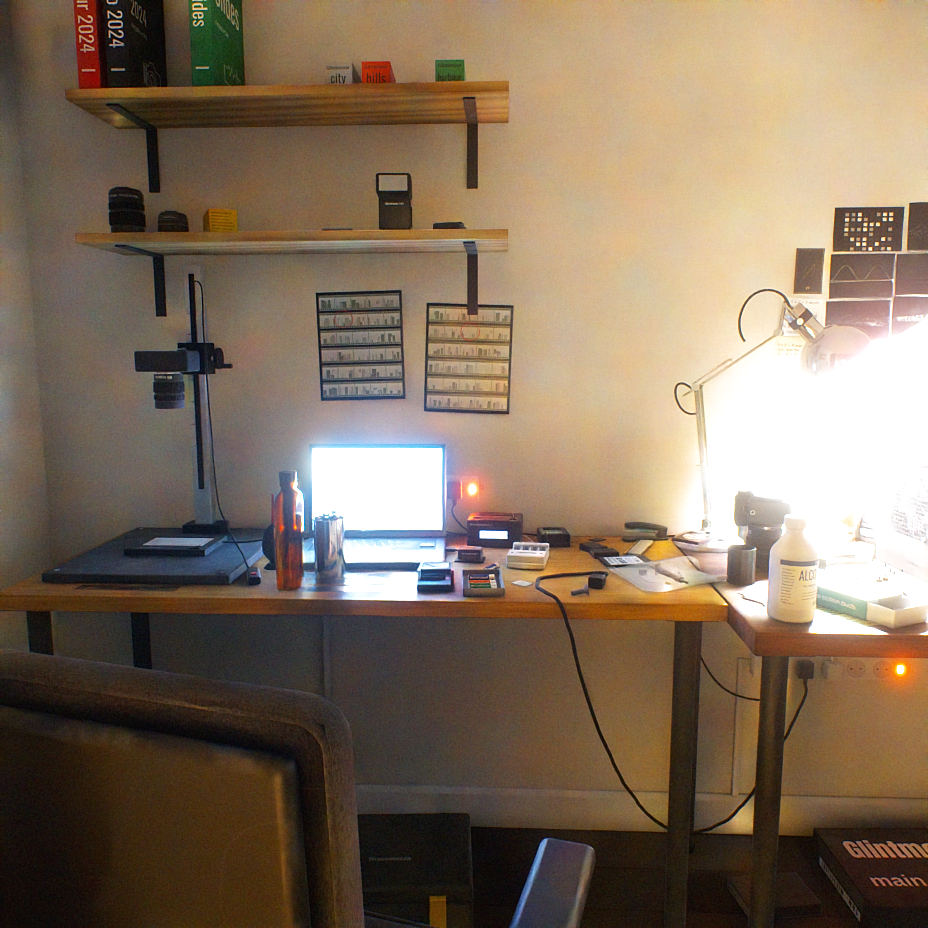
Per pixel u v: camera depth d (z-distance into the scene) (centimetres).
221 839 45.4
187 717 48.0
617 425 185.6
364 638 196.1
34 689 51.6
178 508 193.9
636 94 175.3
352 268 183.7
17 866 51.4
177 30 178.4
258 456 191.1
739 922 166.2
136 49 162.7
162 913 48.2
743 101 174.3
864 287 178.3
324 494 180.2
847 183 175.6
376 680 197.4
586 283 181.5
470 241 163.3
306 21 176.7
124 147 182.6
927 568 148.0
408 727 198.7
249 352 187.7
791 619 126.0
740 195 177.1
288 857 44.3
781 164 175.8
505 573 156.0
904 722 192.0
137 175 183.3
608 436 186.1
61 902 50.9
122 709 49.5
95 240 164.0
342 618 195.7
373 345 185.8
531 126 177.4
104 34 161.5
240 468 191.7
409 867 162.2
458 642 195.0
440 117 173.3
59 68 180.9
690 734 143.7
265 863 44.8
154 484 193.4
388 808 200.5
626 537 183.1
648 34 173.4
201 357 175.7
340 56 177.4
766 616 129.8
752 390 182.9
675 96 174.9
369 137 179.5
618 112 176.0
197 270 175.6
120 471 193.4
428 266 182.8
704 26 172.6
